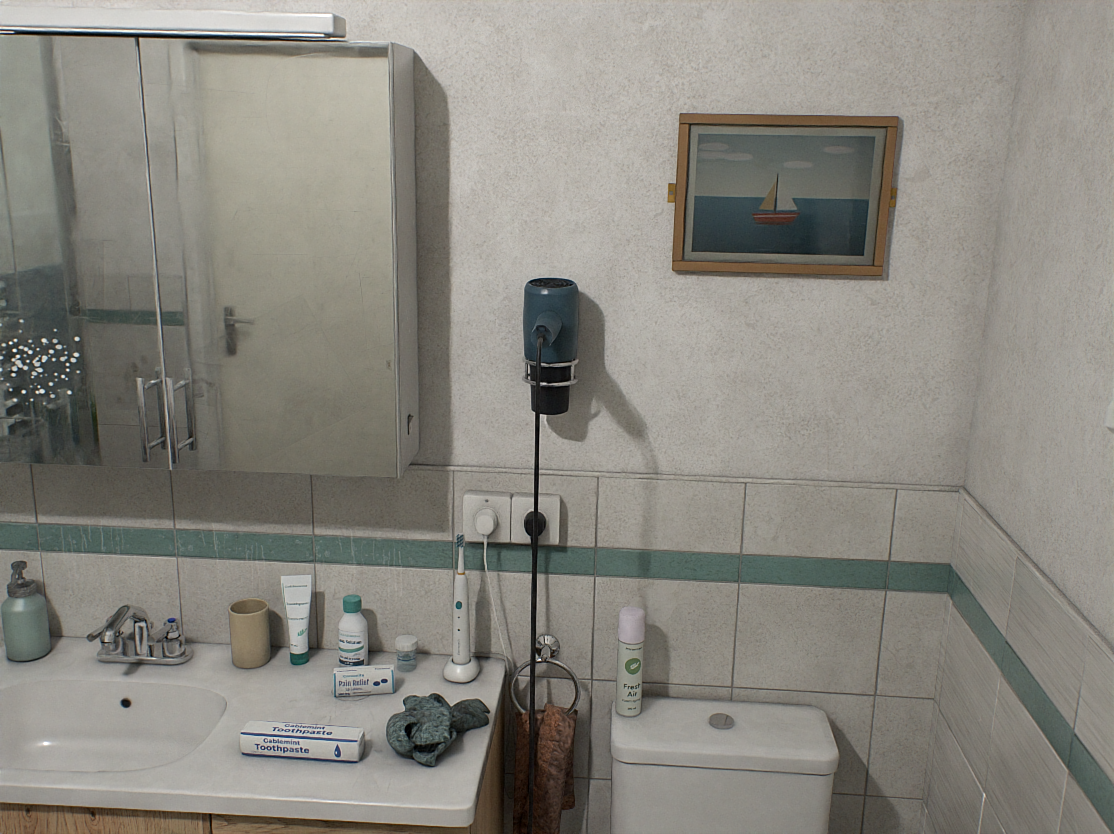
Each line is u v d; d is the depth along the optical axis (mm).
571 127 1736
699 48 1691
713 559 1900
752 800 1814
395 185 1629
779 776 1798
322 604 1977
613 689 1979
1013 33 1654
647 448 1866
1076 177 1430
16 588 1904
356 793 1567
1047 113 1539
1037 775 1462
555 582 1932
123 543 1974
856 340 1791
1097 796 1282
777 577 1899
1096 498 1332
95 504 1957
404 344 1729
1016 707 1543
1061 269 1466
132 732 1889
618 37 1695
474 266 1805
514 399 1860
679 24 1684
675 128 1724
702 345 1812
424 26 1712
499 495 1873
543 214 1775
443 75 1729
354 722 1752
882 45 1671
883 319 1779
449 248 1800
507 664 1940
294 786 1581
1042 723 1449
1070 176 1450
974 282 1753
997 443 1685
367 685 1830
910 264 1753
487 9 1699
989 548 1675
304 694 1835
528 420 1868
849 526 1865
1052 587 1433
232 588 1982
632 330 1814
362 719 1761
